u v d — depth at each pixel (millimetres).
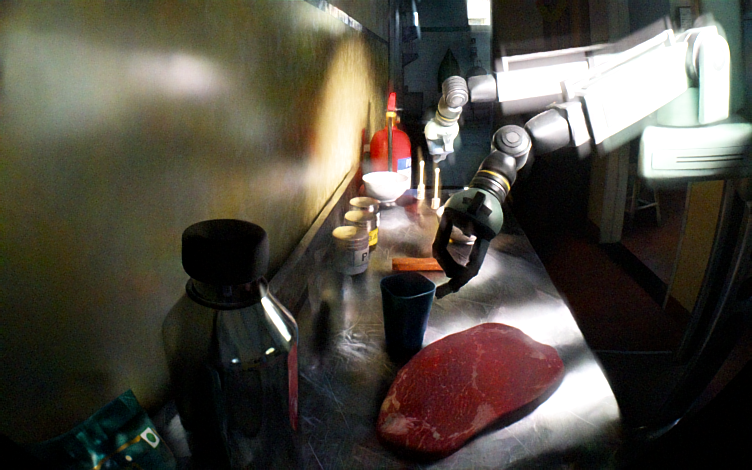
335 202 861
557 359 341
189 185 353
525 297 535
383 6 2291
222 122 427
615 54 906
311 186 767
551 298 516
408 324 426
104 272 227
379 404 326
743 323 353
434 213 980
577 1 2925
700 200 1223
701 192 1230
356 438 268
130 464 88
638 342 1063
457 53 8317
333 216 821
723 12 694
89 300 206
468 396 309
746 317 356
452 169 4541
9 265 154
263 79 549
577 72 922
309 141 764
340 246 676
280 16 622
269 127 563
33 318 156
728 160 480
